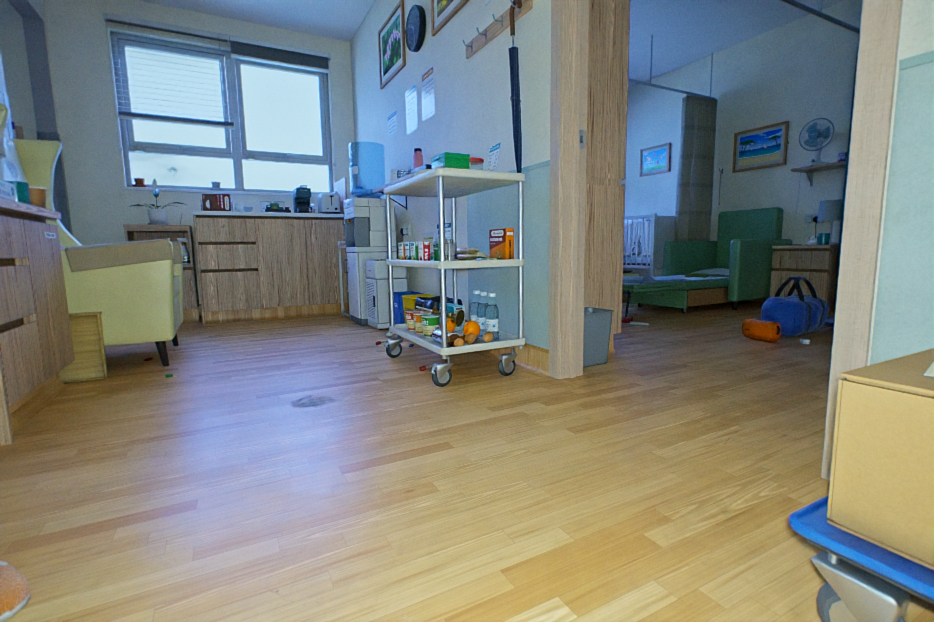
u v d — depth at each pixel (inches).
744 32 175.03
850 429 24.62
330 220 161.23
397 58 134.36
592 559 33.29
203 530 37.49
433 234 121.89
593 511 39.35
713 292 158.16
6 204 57.83
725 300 161.79
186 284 149.80
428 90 117.93
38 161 97.64
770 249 164.02
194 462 49.74
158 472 47.59
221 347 110.40
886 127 38.19
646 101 225.37
